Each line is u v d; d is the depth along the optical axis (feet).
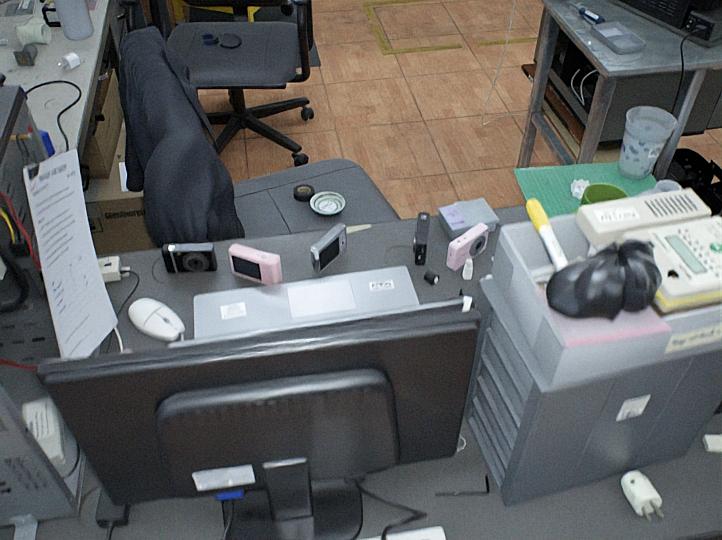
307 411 2.428
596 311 2.122
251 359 2.283
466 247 4.073
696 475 3.162
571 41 7.651
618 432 2.829
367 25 12.055
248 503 3.030
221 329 3.735
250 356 2.275
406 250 4.270
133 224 6.726
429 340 2.365
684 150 8.864
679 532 2.968
